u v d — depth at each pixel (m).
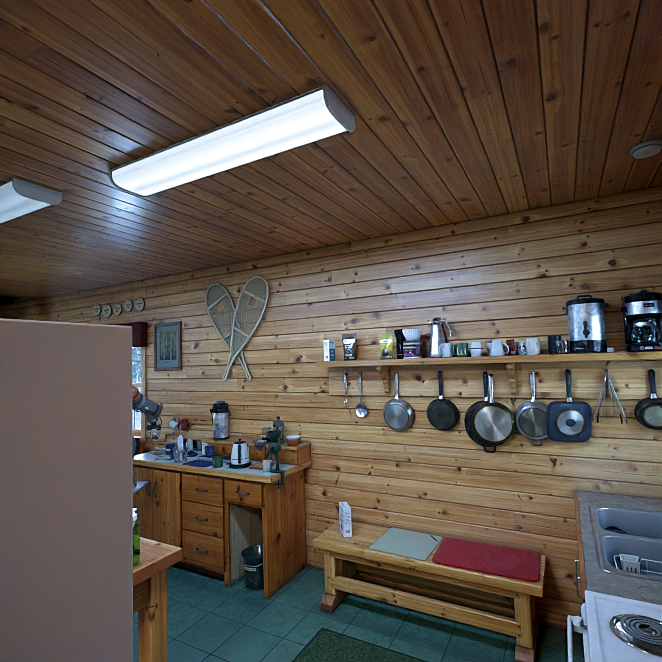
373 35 1.266
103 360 0.198
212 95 1.524
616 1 1.171
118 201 2.473
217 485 3.362
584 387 2.645
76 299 5.381
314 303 3.655
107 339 0.200
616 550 1.960
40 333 0.175
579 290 2.697
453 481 3.028
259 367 3.917
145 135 1.775
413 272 3.235
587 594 1.440
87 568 0.186
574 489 2.666
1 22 1.175
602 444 2.604
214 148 1.768
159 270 4.301
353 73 1.431
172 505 3.597
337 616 2.868
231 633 2.724
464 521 2.981
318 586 3.257
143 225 2.910
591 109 1.688
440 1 1.152
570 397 2.640
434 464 3.103
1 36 1.225
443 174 2.248
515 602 2.414
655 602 1.446
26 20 1.171
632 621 1.276
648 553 1.908
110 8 1.141
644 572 1.907
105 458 0.196
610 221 2.631
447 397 3.073
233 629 2.764
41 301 5.746
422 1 1.150
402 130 1.800
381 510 3.287
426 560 2.676
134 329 4.668
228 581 3.294
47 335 0.177
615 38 1.309
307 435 3.636
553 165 2.183
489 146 1.962
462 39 1.293
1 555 0.159
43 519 0.172
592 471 2.624
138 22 1.190
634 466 2.523
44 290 5.191
